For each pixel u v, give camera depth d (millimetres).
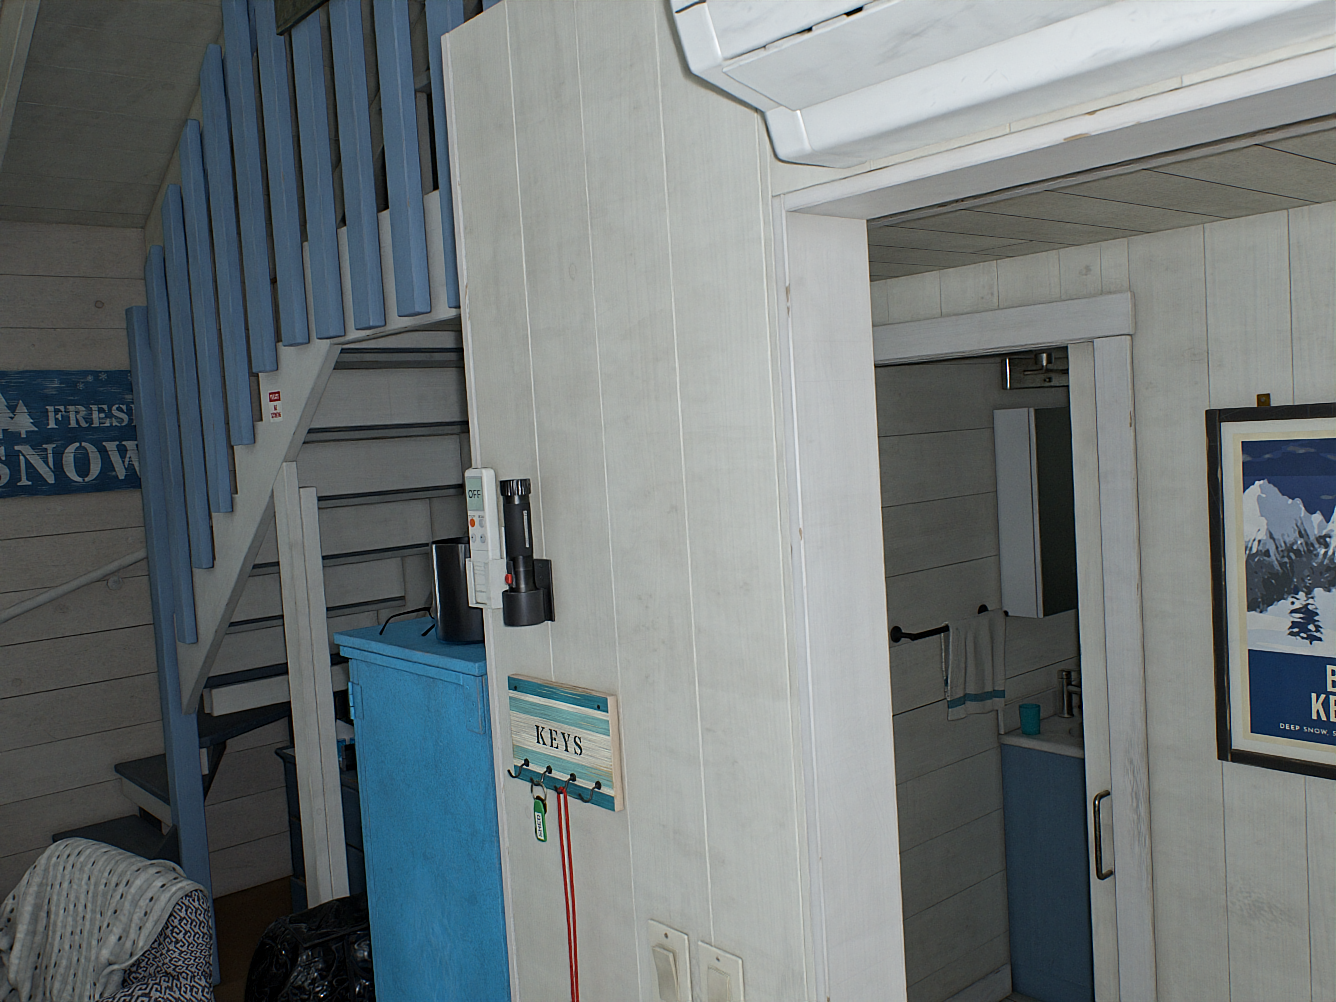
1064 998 3555
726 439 1237
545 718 1523
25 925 3000
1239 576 2015
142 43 3863
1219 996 2120
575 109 1386
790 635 1192
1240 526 2006
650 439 1333
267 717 4388
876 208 1159
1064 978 3549
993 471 3622
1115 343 2144
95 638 4598
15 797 4419
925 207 1510
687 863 1349
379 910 2003
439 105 2319
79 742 4562
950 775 3487
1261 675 2001
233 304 3256
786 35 884
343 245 2777
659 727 1367
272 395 3177
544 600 1504
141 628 4710
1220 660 2044
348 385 3391
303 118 2792
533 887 1610
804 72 919
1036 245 2157
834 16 849
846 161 1052
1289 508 1942
